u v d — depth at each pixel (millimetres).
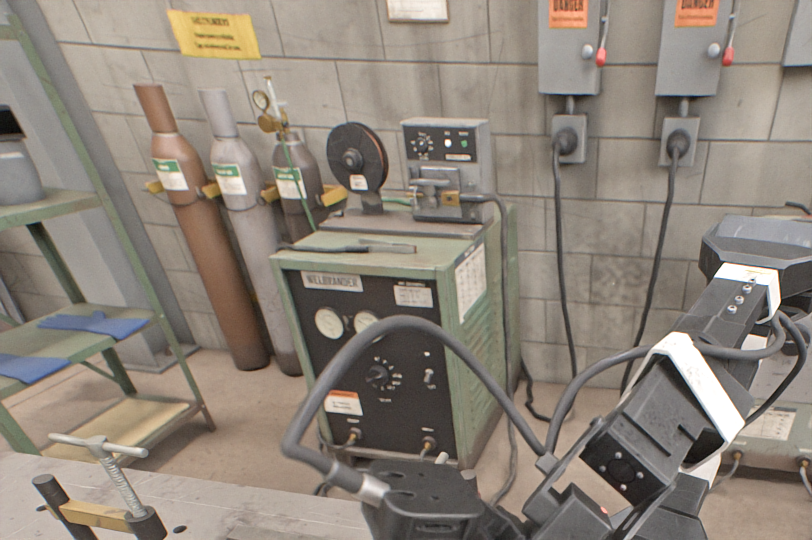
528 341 2728
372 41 2101
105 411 2362
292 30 2136
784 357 1884
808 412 1993
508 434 2491
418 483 266
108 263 2742
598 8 1813
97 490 778
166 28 2227
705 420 330
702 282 2391
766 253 442
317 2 2068
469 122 1822
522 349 2762
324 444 2195
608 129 2115
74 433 2227
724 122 2033
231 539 689
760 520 2059
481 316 2071
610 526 299
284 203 2347
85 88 2431
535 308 2615
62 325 2038
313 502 759
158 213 2707
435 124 1813
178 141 2337
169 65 2302
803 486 2211
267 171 2473
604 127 2114
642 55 1964
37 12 2288
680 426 319
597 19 1830
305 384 2843
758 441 2106
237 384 2844
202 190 2441
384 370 1958
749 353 358
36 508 749
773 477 2249
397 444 2175
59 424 2550
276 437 2477
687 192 2192
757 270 436
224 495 771
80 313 2145
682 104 1974
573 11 1829
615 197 2254
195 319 3048
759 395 1988
